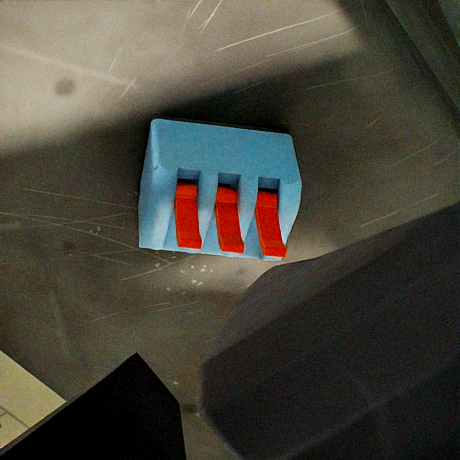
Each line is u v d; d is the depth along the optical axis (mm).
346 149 212
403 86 205
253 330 76
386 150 213
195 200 192
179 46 196
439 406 67
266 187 197
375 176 217
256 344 74
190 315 236
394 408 69
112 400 139
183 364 244
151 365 244
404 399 69
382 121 209
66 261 224
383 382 70
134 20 192
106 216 218
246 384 70
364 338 69
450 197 221
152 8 191
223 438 71
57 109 202
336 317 70
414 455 64
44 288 228
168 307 234
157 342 240
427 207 222
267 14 193
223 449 263
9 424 251
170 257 225
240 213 194
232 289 232
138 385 149
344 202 220
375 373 70
